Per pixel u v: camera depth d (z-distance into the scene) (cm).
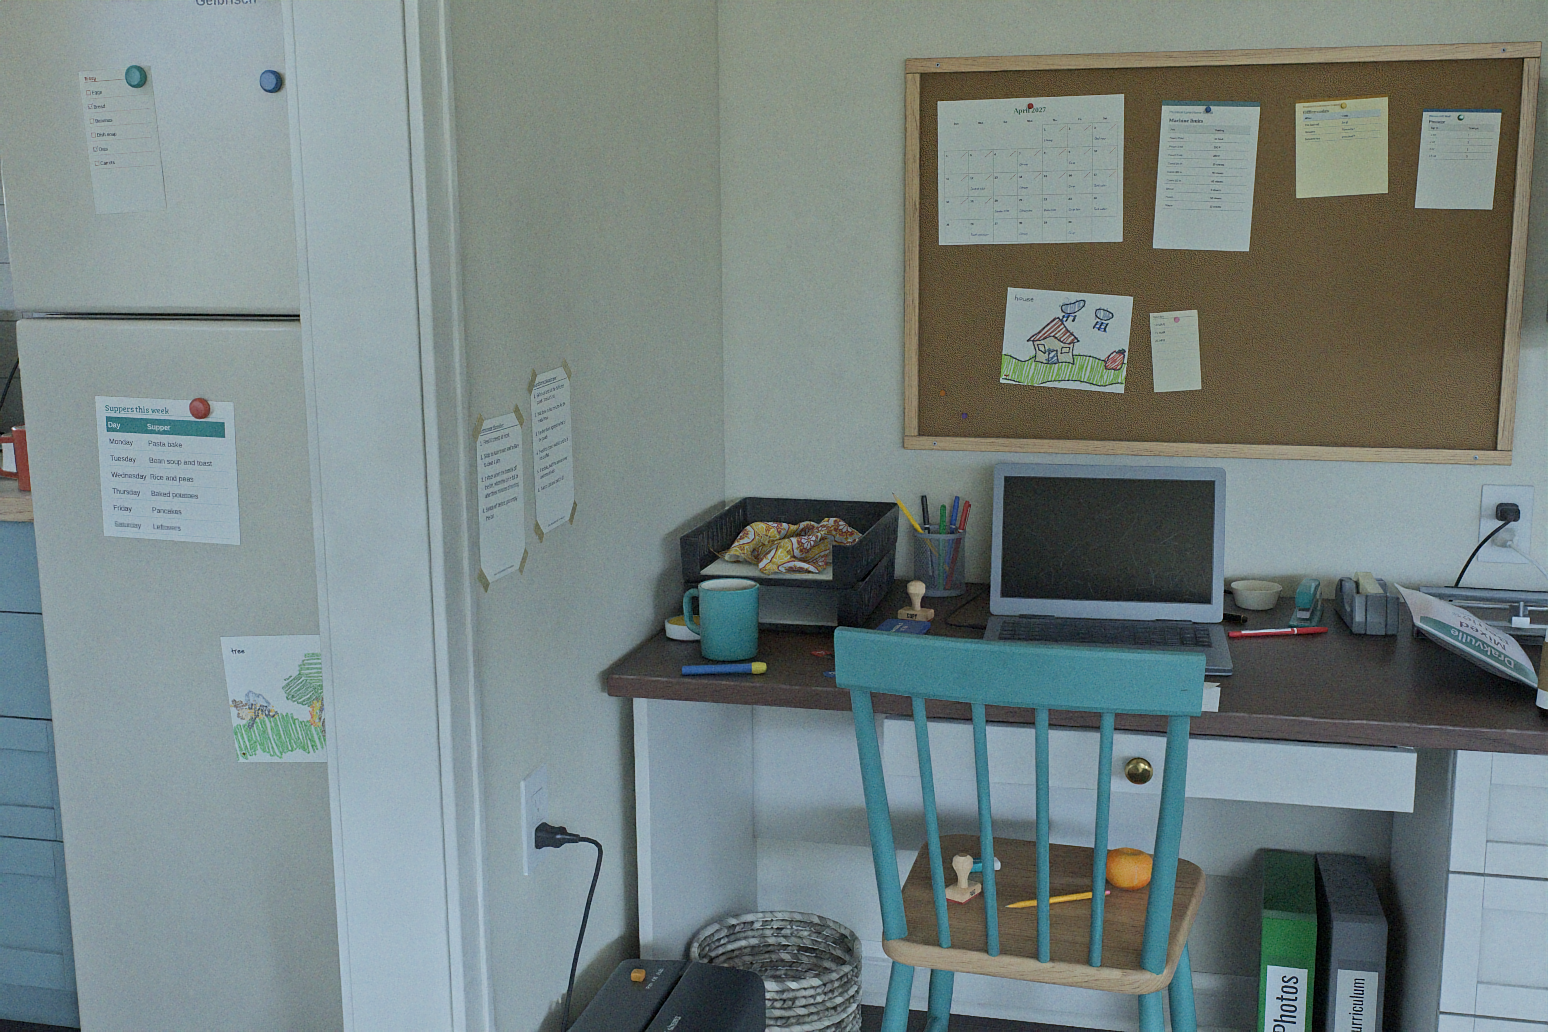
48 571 247.6
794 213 270.9
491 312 187.3
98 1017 260.2
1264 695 210.5
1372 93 246.7
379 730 179.0
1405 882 241.7
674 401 253.3
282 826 246.2
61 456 243.6
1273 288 254.8
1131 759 207.6
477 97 181.7
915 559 276.6
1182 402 261.0
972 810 274.8
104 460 241.9
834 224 269.7
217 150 229.1
